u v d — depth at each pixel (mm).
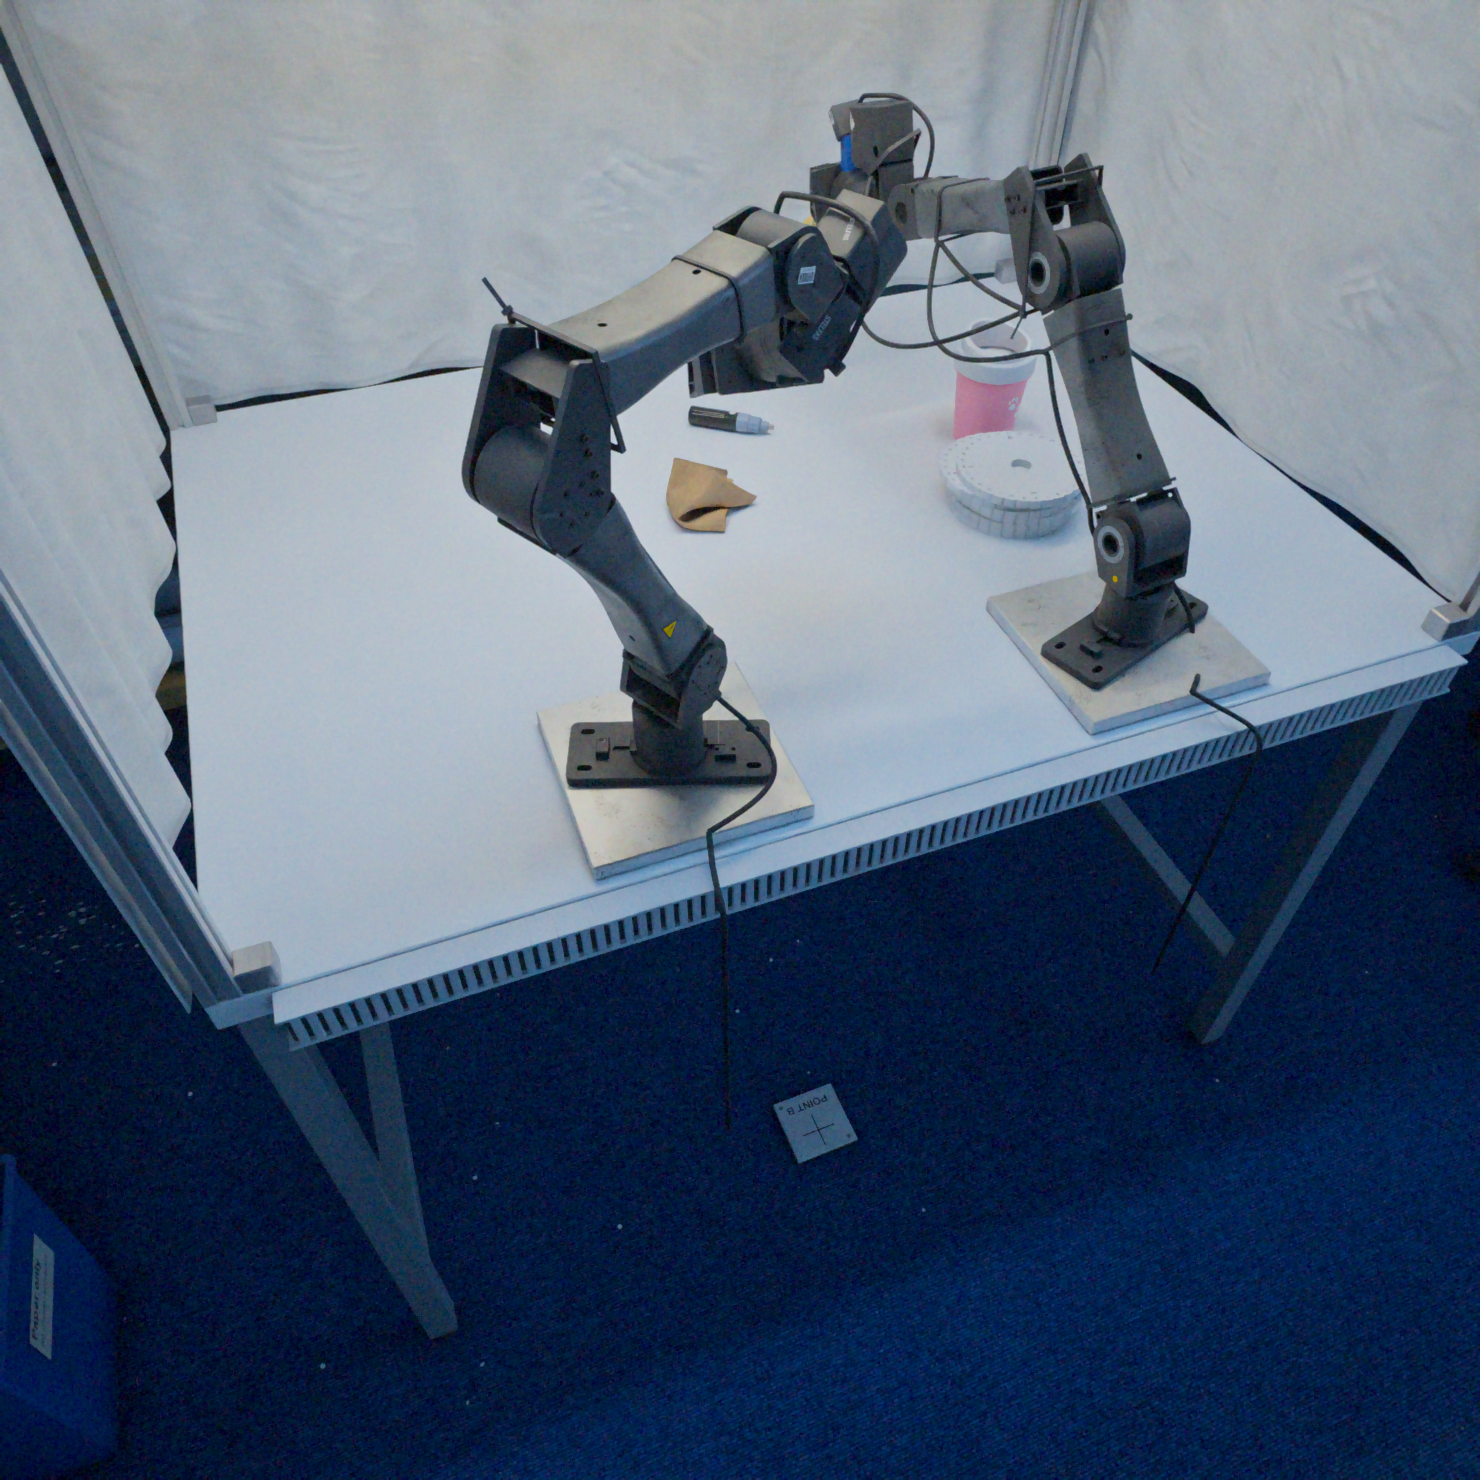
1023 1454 1463
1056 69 1592
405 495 1394
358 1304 1587
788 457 1454
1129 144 1554
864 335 1681
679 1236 1649
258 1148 1742
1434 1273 1619
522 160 1473
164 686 2161
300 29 1284
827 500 1388
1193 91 1425
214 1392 1514
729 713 1107
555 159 1475
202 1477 1448
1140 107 1519
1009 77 1626
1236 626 1223
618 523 795
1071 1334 1560
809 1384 1517
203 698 1146
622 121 1480
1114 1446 1470
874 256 864
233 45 1278
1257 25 1318
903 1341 1554
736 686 1133
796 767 1080
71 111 1254
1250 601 1252
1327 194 1271
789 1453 1463
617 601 869
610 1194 1691
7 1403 1254
